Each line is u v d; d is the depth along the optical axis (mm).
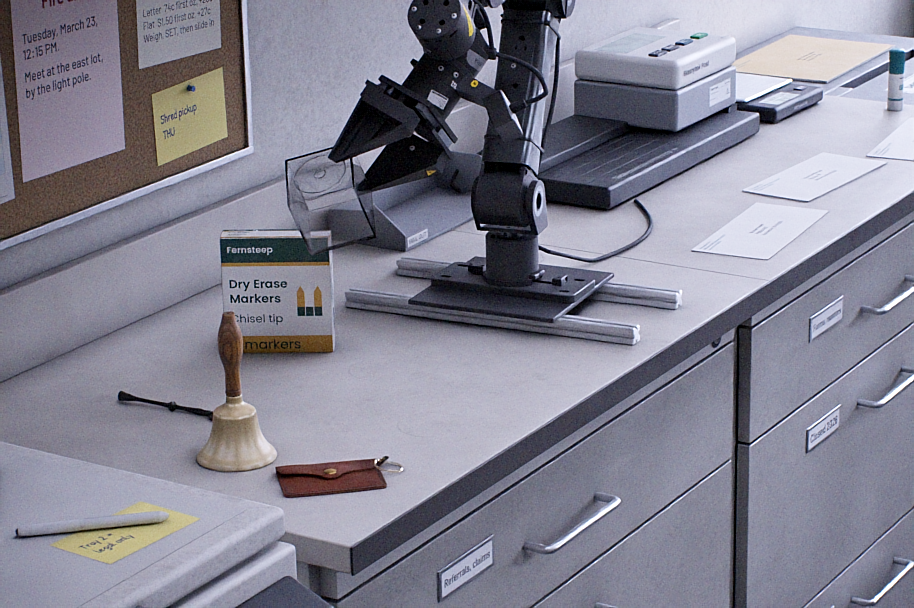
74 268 2868
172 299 3037
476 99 2700
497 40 3644
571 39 3836
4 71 2725
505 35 2964
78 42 2822
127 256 2948
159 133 2975
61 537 2230
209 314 3004
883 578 3712
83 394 2748
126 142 2925
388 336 2914
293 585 2275
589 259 3156
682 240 3256
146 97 2944
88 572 2157
